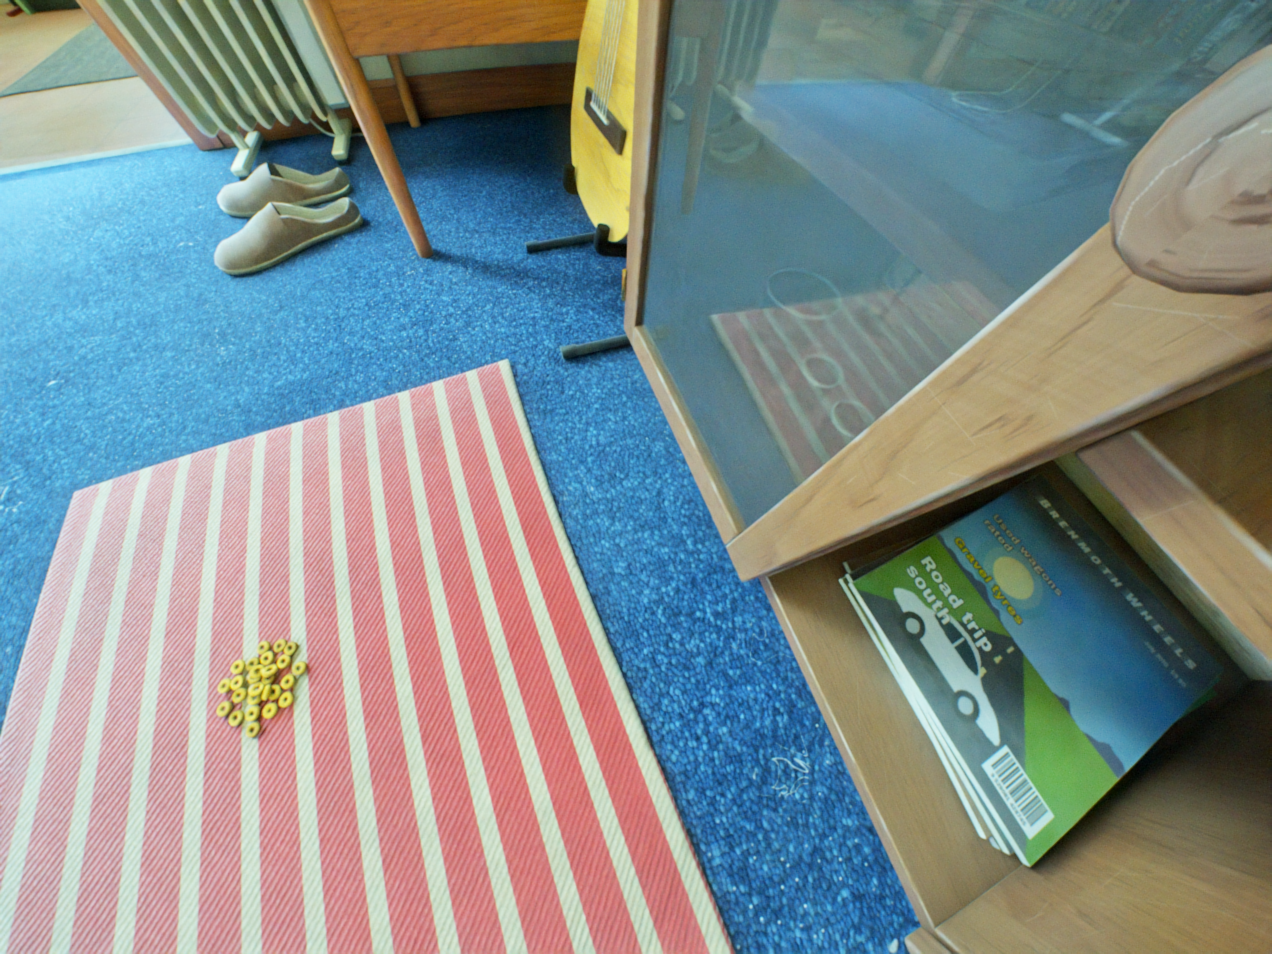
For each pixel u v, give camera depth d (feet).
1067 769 0.766
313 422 1.507
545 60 3.028
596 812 0.958
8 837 0.841
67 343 1.696
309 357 1.703
